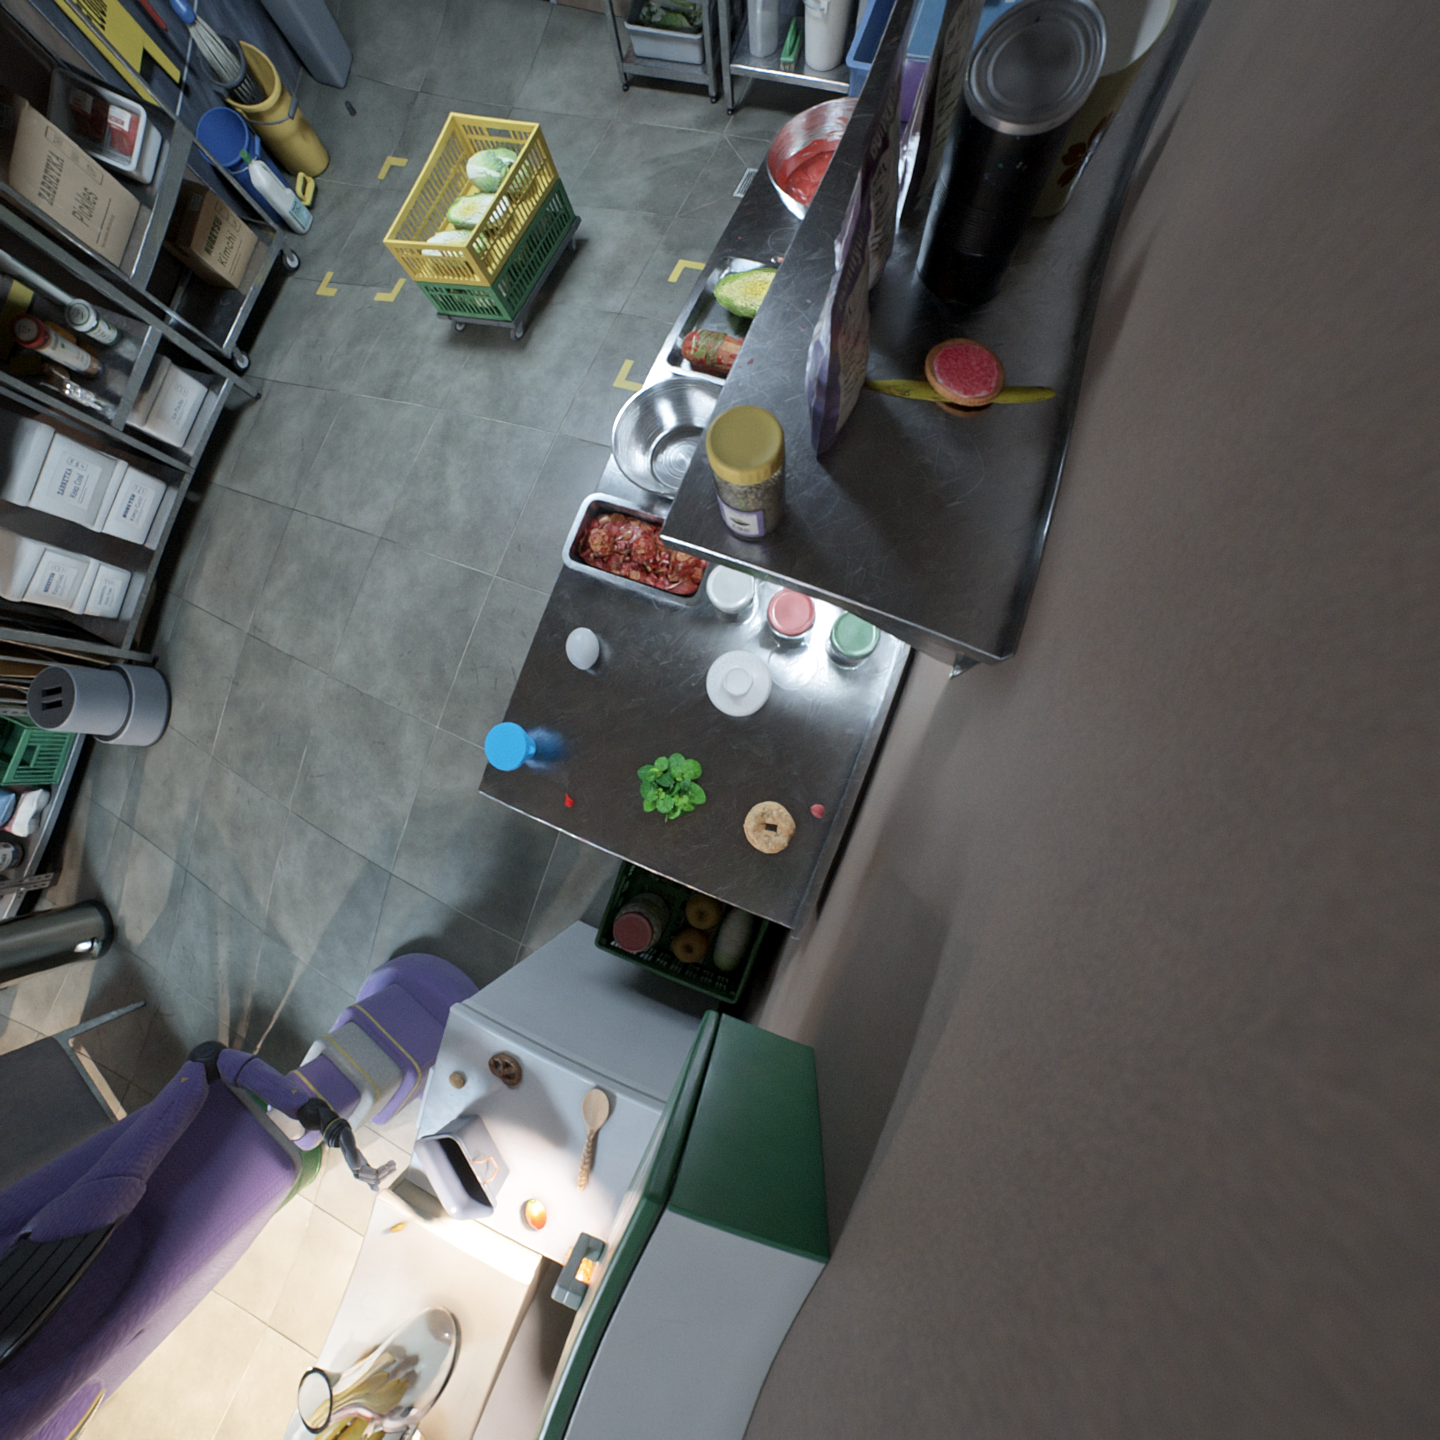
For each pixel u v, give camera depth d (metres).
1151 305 0.362
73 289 2.104
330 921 2.151
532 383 2.191
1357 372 0.171
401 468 2.239
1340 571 0.151
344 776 2.178
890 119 0.390
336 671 2.212
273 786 2.223
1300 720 0.150
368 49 2.478
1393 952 0.108
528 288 2.051
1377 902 0.113
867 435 0.555
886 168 0.403
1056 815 0.316
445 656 2.152
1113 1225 0.144
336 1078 1.423
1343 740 0.134
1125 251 0.456
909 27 0.365
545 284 2.226
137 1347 0.902
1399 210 0.188
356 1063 1.490
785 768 1.119
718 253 1.209
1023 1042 0.249
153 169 1.945
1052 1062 0.218
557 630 1.188
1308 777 0.141
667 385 1.102
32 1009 2.344
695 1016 1.622
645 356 2.140
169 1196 0.872
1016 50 0.360
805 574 0.553
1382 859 0.115
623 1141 1.117
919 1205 0.259
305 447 2.325
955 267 0.504
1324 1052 0.112
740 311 1.120
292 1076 1.320
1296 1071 0.116
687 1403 0.323
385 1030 1.657
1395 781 0.118
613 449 1.090
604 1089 1.128
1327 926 0.121
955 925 0.407
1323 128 0.250
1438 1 0.228
